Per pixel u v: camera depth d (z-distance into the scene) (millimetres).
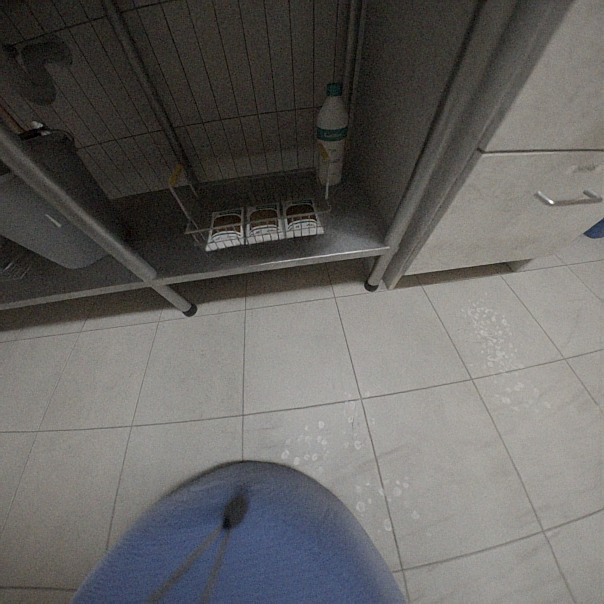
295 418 443
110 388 502
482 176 288
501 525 315
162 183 785
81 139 610
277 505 258
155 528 236
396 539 323
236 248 480
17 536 333
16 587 292
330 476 382
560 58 170
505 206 345
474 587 276
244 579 201
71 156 381
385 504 351
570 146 253
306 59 535
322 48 517
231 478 304
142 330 594
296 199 584
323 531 241
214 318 601
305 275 668
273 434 429
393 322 555
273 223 495
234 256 469
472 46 184
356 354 514
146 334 585
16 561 311
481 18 167
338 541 236
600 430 371
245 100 600
